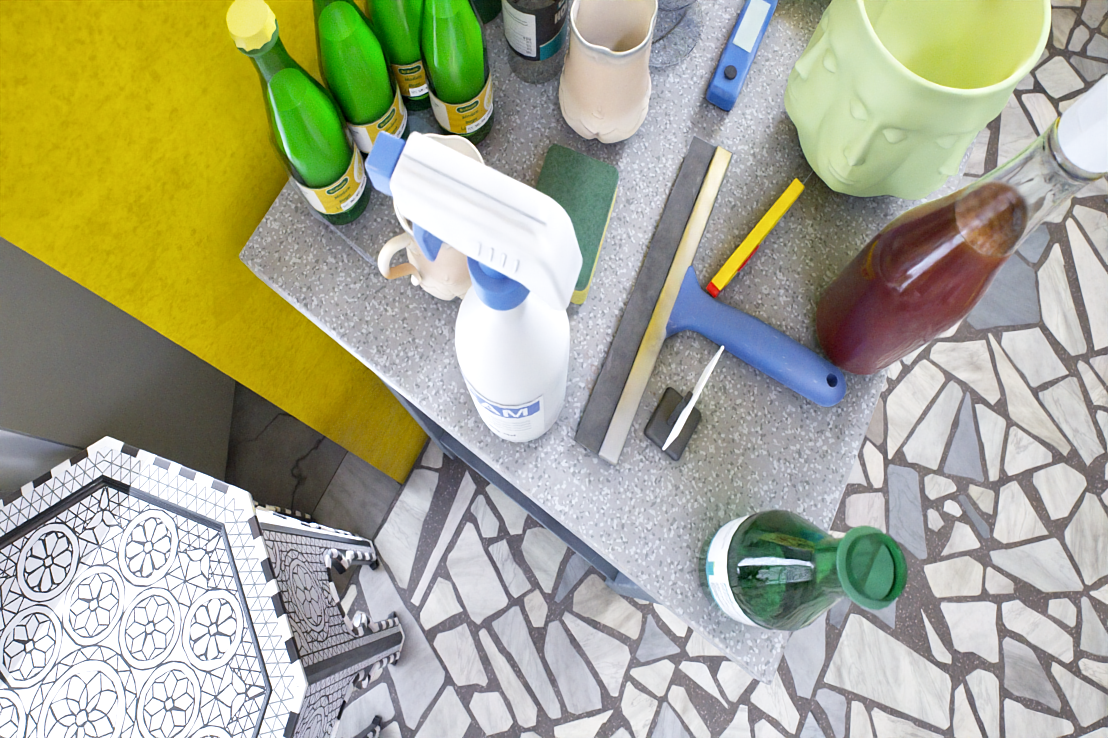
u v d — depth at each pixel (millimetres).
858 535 248
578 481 447
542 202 234
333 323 478
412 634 1214
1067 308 1366
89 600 686
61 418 794
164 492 707
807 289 481
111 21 346
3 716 659
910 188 446
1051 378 1327
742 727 1168
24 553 699
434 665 1200
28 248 359
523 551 1251
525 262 236
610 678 1191
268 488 1286
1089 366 1334
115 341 893
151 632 677
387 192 249
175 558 696
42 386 766
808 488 444
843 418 456
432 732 1171
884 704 1176
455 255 413
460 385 465
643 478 447
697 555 433
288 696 653
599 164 473
